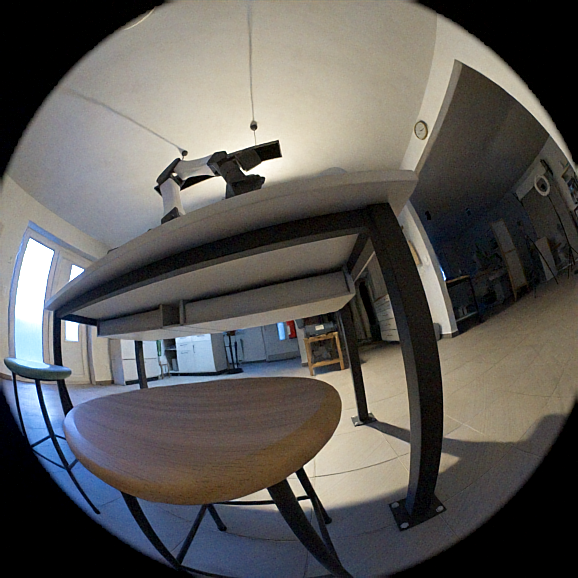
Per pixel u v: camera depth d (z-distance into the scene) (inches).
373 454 18.38
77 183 41.41
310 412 4.82
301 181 10.99
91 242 78.97
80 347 62.87
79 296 15.70
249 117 52.81
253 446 3.14
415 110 48.02
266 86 41.09
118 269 13.62
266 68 33.83
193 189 81.37
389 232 11.83
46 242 40.27
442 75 21.80
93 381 62.56
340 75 37.65
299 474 8.85
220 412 5.67
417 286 10.60
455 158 71.81
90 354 67.61
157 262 14.22
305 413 4.82
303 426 3.97
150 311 27.32
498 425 8.88
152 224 94.97
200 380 109.17
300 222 13.28
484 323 65.19
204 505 6.63
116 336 29.11
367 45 22.66
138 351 39.99
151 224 94.63
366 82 39.42
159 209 85.88
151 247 12.36
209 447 3.02
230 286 25.07
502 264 121.49
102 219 71.85
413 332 9.90
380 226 12.03
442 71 20.04
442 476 7.99
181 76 27.66
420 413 8.37
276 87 42.06
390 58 25.97
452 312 74.48
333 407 5.07
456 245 205.52
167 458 2.21
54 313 16.26
